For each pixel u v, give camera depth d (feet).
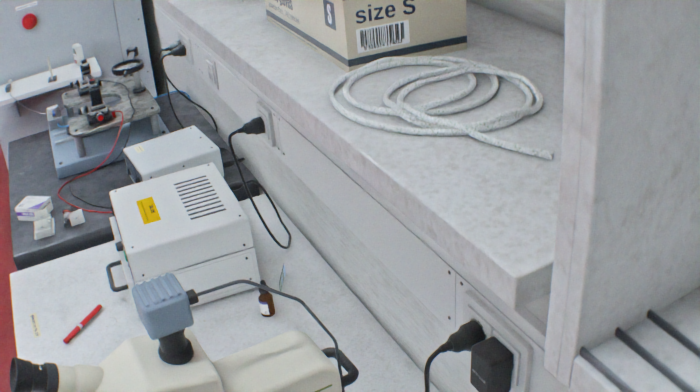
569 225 0.843
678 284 0.966
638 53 0.728
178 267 4.830
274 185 6.227
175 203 5.159
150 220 4.970
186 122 7.817
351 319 4.817
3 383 7.929
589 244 0.820
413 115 1.739
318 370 2.743
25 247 5.756
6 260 10.462
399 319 4.460
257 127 4.912
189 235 4.769
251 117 5.346
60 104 9.297
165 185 5.423
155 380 2.384
